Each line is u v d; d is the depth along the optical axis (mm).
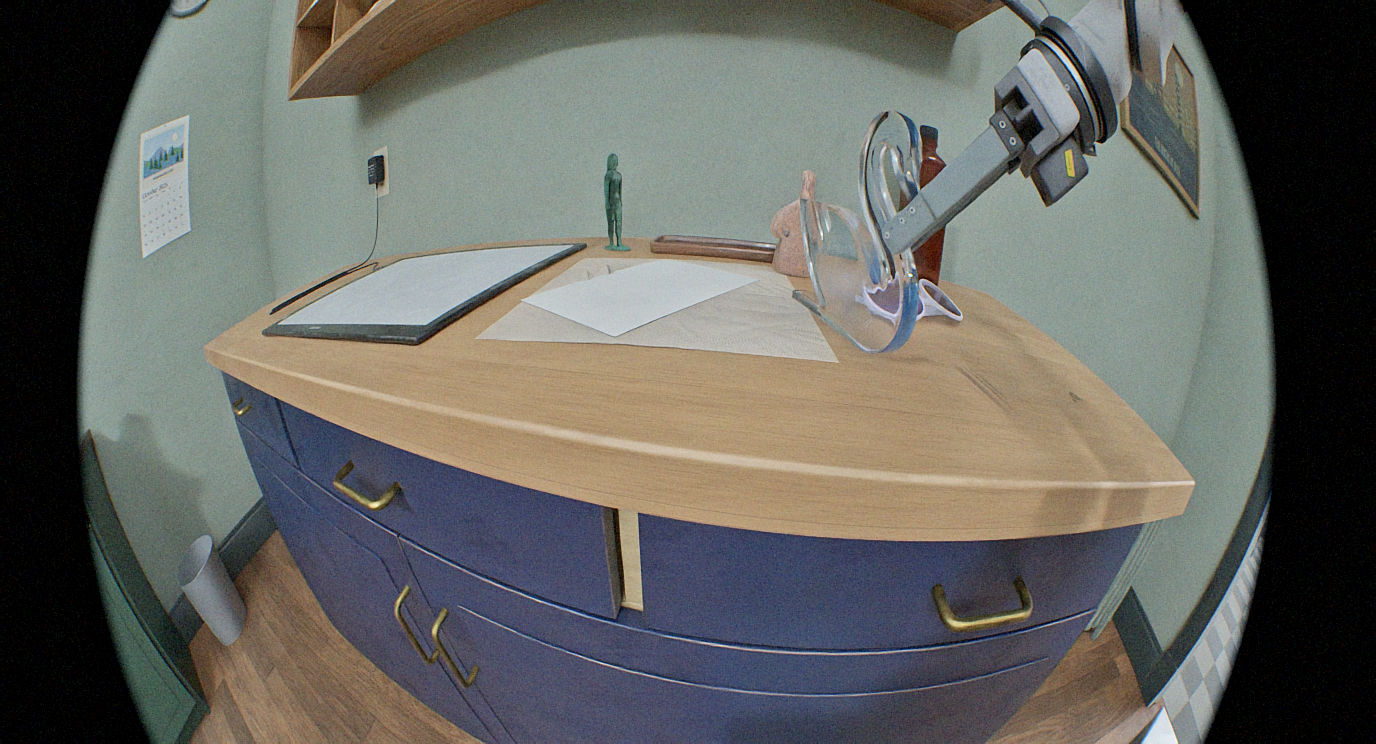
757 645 261
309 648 694
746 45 521
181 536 427
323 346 270
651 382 213
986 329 349
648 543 231
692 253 520
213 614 440
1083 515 131
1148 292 397
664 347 254
